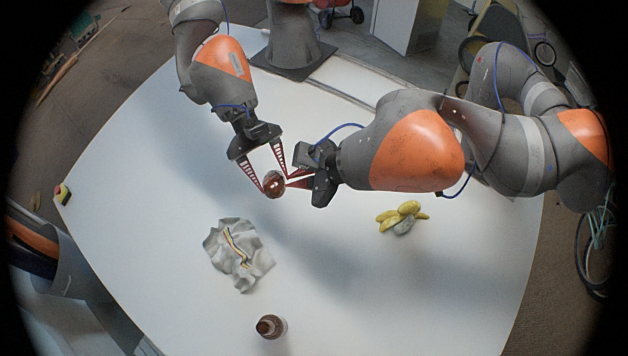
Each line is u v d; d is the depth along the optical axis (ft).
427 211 2.749
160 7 9.155
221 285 2.500
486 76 1.915
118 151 3.091
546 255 4.801
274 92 3.332
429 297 2.440
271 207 2.773
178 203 2.799
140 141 3.127
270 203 2.788
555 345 3.981
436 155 1.084
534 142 0.978
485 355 2.185
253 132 1.779
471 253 2.581
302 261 2.583
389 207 2.766
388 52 7.006
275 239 2.658
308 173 1.936
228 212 2.758
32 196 5.472
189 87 1.735
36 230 3.529
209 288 2.488
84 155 3.113
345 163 1.462
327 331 2.355
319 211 2.755
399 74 6.638
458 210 2.752
